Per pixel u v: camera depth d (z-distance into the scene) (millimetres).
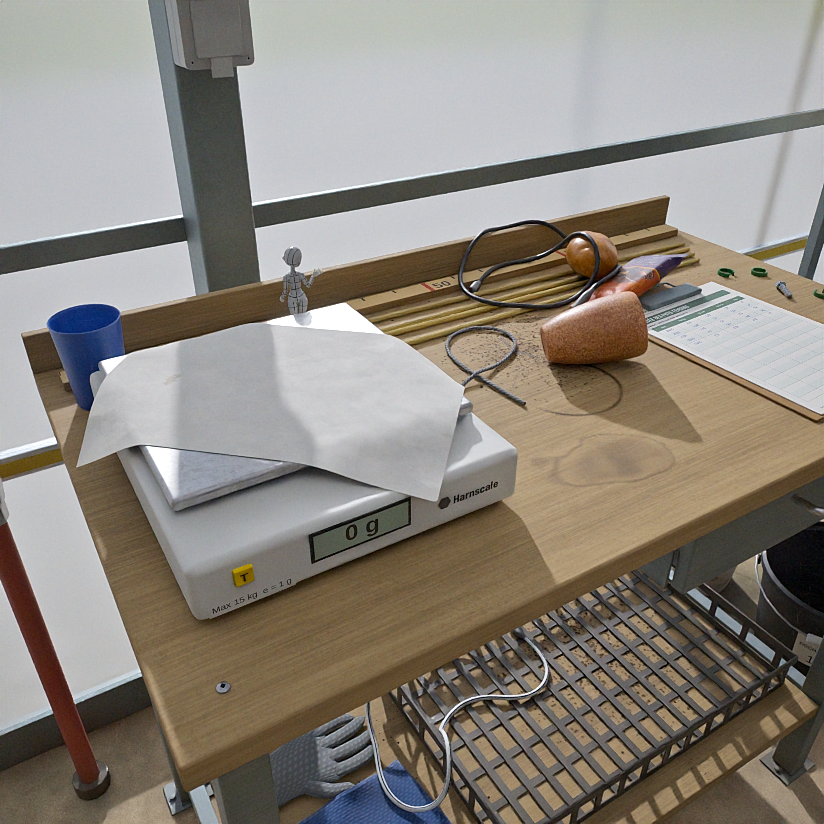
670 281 1144
